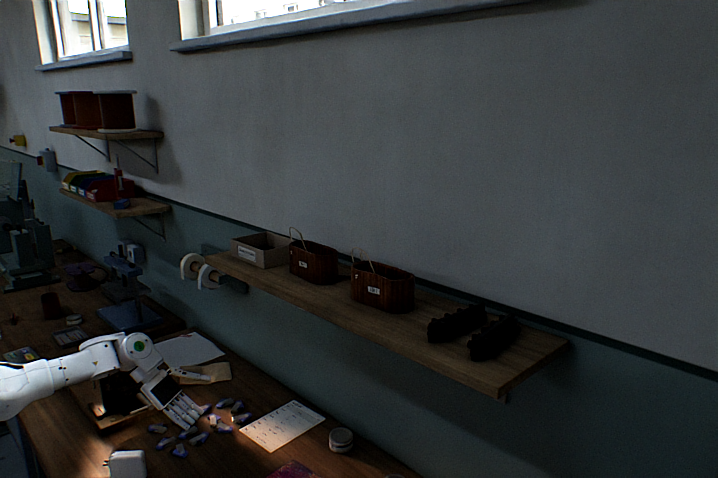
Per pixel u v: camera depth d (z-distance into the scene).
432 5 1.002
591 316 0.926
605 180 0.865
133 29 2.118
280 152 1.527
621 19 0.803
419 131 1.133
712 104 0.738
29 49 3.330
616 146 0.843
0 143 4.603
